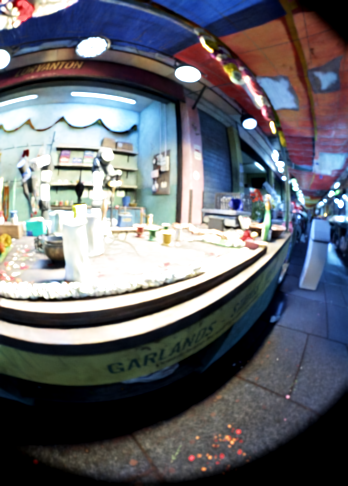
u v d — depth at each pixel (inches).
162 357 7.23
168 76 53.80
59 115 81.17
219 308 9.28
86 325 6.02
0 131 56.64
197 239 27.37
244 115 55.97
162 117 83.91
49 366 3.54
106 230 27.57
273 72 16.59
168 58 38.94
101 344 5.07
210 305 8.39
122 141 107.17
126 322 6.77
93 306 6.46
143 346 6.24
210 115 81.86
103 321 6.47
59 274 11.23
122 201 112.24
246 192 238.92
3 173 67.18
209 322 8.97
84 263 10.42
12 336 2.84
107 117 98.93
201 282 9.50
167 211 83.84
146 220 103.37
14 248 14.72
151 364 6.89
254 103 54.12
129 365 5.99
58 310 5.45
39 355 3.41
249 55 15.78
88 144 95.94
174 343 7.43
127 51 31.61
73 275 9.91
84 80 44.43
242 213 39.29
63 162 84.14
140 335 6.00
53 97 67.75
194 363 17.59
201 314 8.07
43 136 78.95
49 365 3.56
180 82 58.13
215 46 7.36
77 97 77.32
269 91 33.08
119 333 5.82
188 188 69.58
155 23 12.88
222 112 80.22
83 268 10.32
